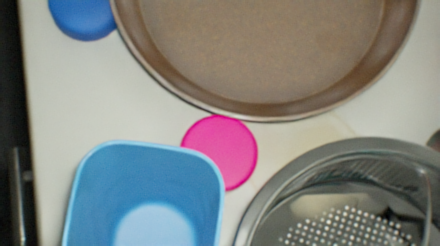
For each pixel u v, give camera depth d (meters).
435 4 0.461
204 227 0.381
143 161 0.351
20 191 0.505
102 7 0.432
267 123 0.438
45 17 0.449
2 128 1.290
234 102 0.430
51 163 0.427
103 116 0.435
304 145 0.435
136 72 0.442
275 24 0.448
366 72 0.431
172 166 0.353
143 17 0.444
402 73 0.449
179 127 0.435
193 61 0.439
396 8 0.445
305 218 0.424
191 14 0.447
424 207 0.420
